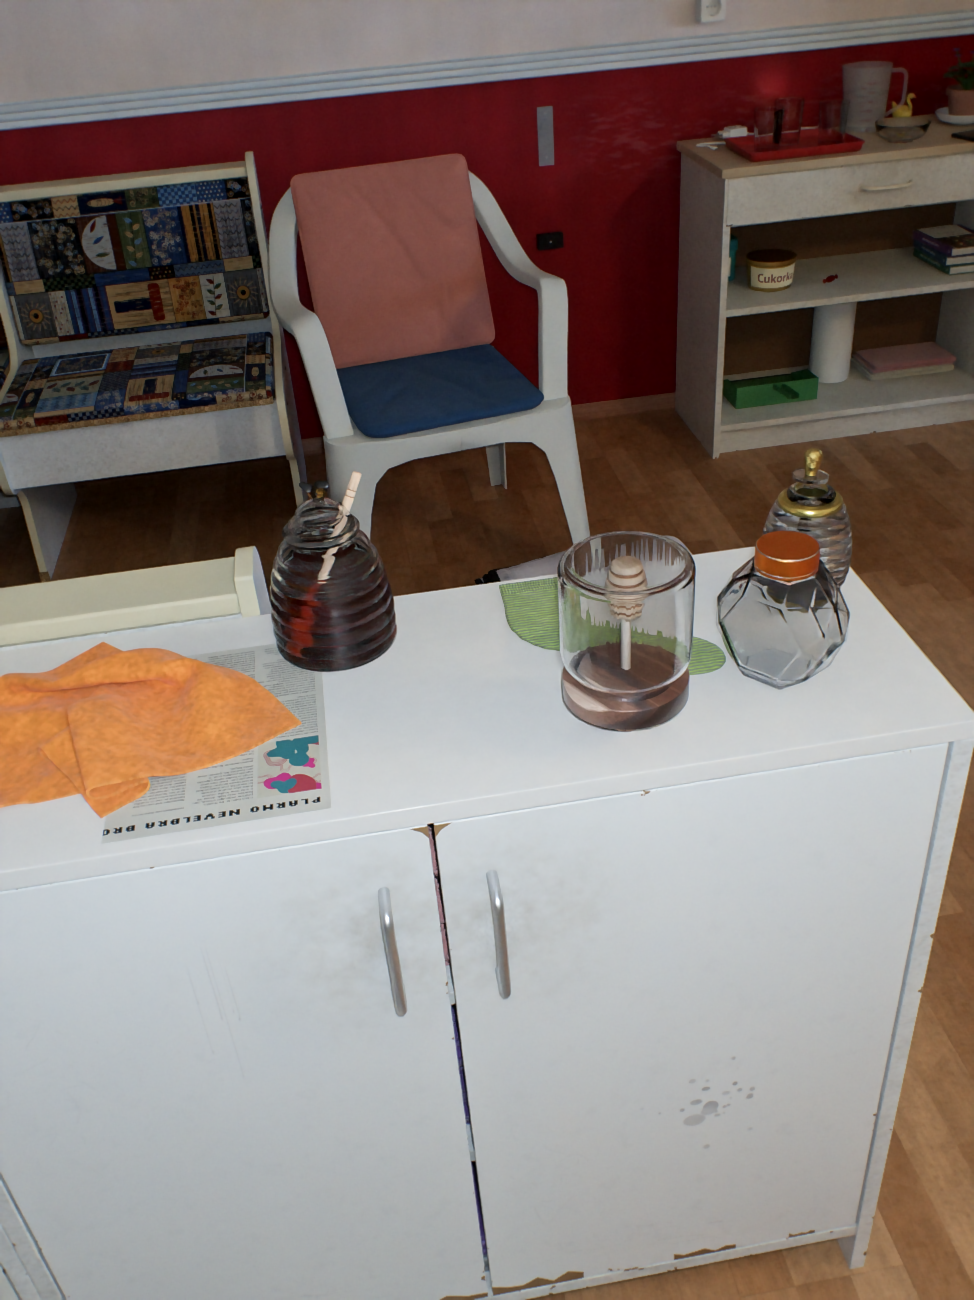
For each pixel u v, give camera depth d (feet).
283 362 9.273
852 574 3.570
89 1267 3.645
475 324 8.865
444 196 8.662
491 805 2.851
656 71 9.656
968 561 8.573
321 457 10.906
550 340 8.034
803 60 9.787
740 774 2.924
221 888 2.871
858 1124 3.878
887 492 9.557
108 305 9.311
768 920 3.250
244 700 3.217
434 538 9.432
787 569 2.920
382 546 9.379
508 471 10.378
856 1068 3.702
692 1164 3.854
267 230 9.863
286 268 8.472
